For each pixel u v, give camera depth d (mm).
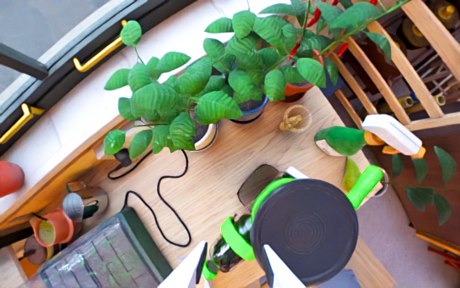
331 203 186
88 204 384
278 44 185
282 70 236
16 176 304
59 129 330
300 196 188
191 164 453
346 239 181
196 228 441
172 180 452
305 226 189
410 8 460
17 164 324
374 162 1257
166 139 223
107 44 302
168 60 201
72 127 329
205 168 451
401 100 858
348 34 206
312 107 450
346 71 895
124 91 329
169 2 303
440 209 639
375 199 1236
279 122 451
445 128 688
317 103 450
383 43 175
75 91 334
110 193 457
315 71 177
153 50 332
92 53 301
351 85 921
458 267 1079
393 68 699
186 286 67
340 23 150
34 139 332
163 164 456
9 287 391
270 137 450
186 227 438
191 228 442
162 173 455
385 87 730
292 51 271
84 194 388
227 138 454
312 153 442
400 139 220
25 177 327
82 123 328
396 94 1285
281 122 444
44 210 463
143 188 454
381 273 530
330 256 182
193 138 368
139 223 427
